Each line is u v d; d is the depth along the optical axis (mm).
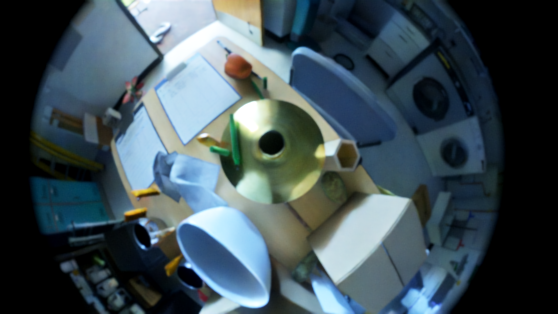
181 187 350
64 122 398
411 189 1118
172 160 377
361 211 280
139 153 395
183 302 809
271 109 323
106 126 1105
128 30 605
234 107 415
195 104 413
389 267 156
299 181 303
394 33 709
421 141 1114
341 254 214
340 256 211
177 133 403
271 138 400
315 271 354
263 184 301
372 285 152
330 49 1313
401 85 977
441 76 466
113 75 858
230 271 247
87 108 748
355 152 300
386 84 1270
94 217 733
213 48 448
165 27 1307
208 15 1425
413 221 166
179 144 402
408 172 1142
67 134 532
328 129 407
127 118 400
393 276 152
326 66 373
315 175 311
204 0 1527
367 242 189
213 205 375
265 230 373
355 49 1329
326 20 1138
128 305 429
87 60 391
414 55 692
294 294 238
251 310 201
